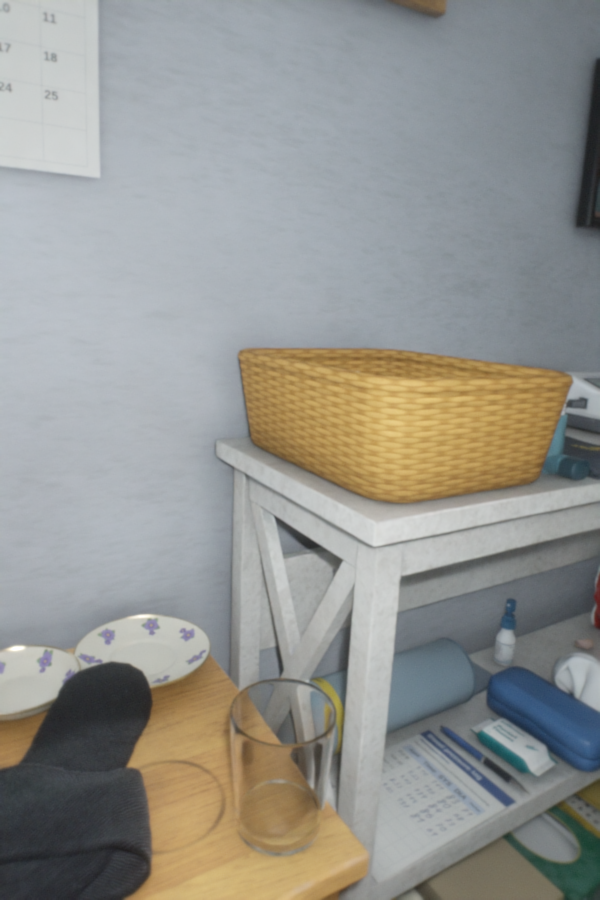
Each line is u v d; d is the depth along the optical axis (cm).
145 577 72.0
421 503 50.3
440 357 70.7
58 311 60.6
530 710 81.0
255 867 41.4
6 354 59.1
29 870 39.5
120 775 46.4
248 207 68.2
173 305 66.4
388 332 82.1
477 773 75.2
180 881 40.0
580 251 98.2
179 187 63.8
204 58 62.1
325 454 54.1
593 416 83.8
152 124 61.0
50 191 57.8
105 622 70.7
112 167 60.1
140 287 64.2
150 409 67.7
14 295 58.3
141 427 67.7
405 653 85.1
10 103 53.7
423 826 67.0
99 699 56.0
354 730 54.1
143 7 58.1
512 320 93.7
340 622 58.1
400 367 76.8
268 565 67.7
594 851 95.9
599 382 85.7
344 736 55.6
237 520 72.1
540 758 75.8
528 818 72.9
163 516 71.4
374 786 55.6
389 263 79.6
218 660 80.0
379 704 53.3
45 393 61.7
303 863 41.9
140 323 65.0
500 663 99.1
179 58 60.9
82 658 61.9
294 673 64.5
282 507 63.5
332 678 78.4
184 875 40.5
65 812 42.6
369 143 74.1
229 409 72.7
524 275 92.8
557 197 92.7
